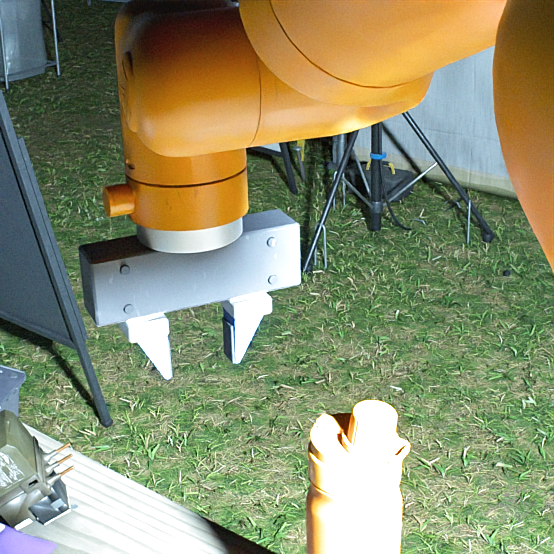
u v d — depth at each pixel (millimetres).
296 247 676
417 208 4016
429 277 3407
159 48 504
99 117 5446
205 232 627
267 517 2257
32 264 2422
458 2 295
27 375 2880
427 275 3409
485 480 2352
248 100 519
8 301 2615
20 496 996
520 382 2758
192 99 507
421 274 3436
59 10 8900
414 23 317
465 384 2761
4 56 5997
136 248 640
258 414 2658
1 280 2576
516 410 2628
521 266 3472
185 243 627
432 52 335
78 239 3827
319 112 541
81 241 3807
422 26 316
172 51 504
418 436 2536
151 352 668
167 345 671
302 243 3718
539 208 211
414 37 326
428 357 2908
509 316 3127
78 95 5930
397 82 381
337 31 349
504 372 2786
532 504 2258
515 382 2735
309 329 3093
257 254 666
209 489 2361
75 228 3911
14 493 996
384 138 4360
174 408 2697
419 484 2350
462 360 2884
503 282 3315
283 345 3004
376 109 540
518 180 218
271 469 2428
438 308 3195
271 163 4596
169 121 509
